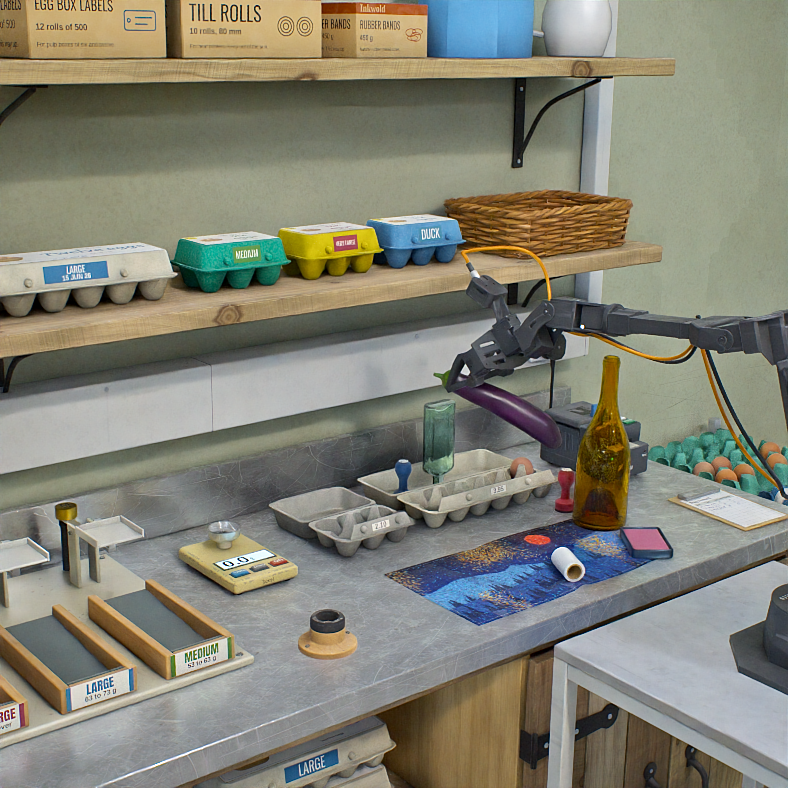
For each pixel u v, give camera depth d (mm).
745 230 2912
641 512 2217
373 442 2329
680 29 2627
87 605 1805
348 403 2203
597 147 2491
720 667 1589
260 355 2074
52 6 1574
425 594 1878
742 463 2625
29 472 1939
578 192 2391
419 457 2408
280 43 1784
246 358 2054
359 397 2213
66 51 1599
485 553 2031
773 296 3036
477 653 1731
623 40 2530
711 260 2859
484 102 2341
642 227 2689
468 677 1790
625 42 2535
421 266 2087
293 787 1799
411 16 1957
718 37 2706
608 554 2033
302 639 1717
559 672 1644
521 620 1801
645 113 2617
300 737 1563
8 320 1664
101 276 1724
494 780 1952
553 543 2074
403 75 1875
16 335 1592
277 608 1830
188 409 2002
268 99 2055
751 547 2090
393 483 2307
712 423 2906
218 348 2100
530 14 2065
